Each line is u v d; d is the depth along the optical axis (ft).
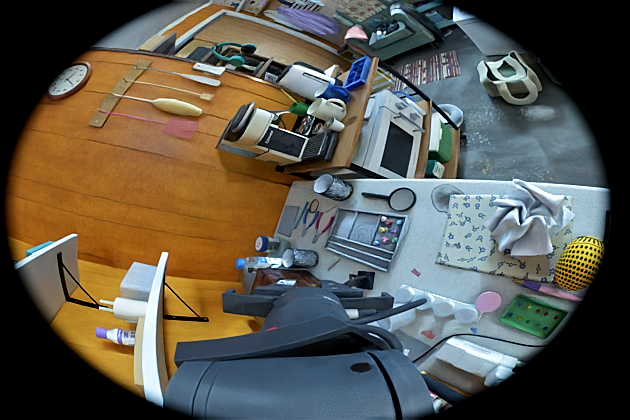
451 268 0.927
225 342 0.181
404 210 1.305
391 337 0.199
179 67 1.821
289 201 2.780
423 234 1.152
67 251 0.994
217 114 2.279
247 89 2.381
